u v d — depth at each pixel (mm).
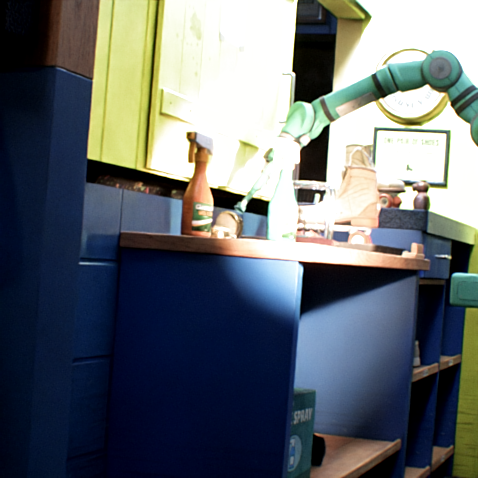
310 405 2829
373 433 3770
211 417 2490
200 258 2513
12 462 1339
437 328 4367
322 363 3834
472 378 4925
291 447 2733
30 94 1351
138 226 2661
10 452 1340
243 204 3064
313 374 3843
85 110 1419
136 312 2555
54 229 1364
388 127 5068
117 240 2560
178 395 2516
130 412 2551
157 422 2529
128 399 2553
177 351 2521
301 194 6535
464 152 4976
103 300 2511
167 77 3033
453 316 4943
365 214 3351
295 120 3115
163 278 2538
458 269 4944
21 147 1351
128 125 2889
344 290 3821
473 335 4932
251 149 3706
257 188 3081
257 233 3477
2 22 1265
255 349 2465
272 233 2587
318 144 6516
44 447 1371
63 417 1413
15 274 1347
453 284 2832
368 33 5132
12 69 1360
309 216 3370
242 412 2469
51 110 1341
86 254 2421
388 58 5063
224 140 3467
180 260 2527
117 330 2568
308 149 6533
